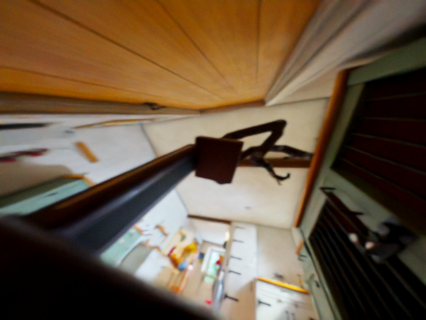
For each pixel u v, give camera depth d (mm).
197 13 178
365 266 488
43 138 658
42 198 966
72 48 217
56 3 143
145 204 454
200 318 94
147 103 746
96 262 90
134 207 404
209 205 3234
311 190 529
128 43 223
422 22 177
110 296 80
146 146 2392
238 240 2601
